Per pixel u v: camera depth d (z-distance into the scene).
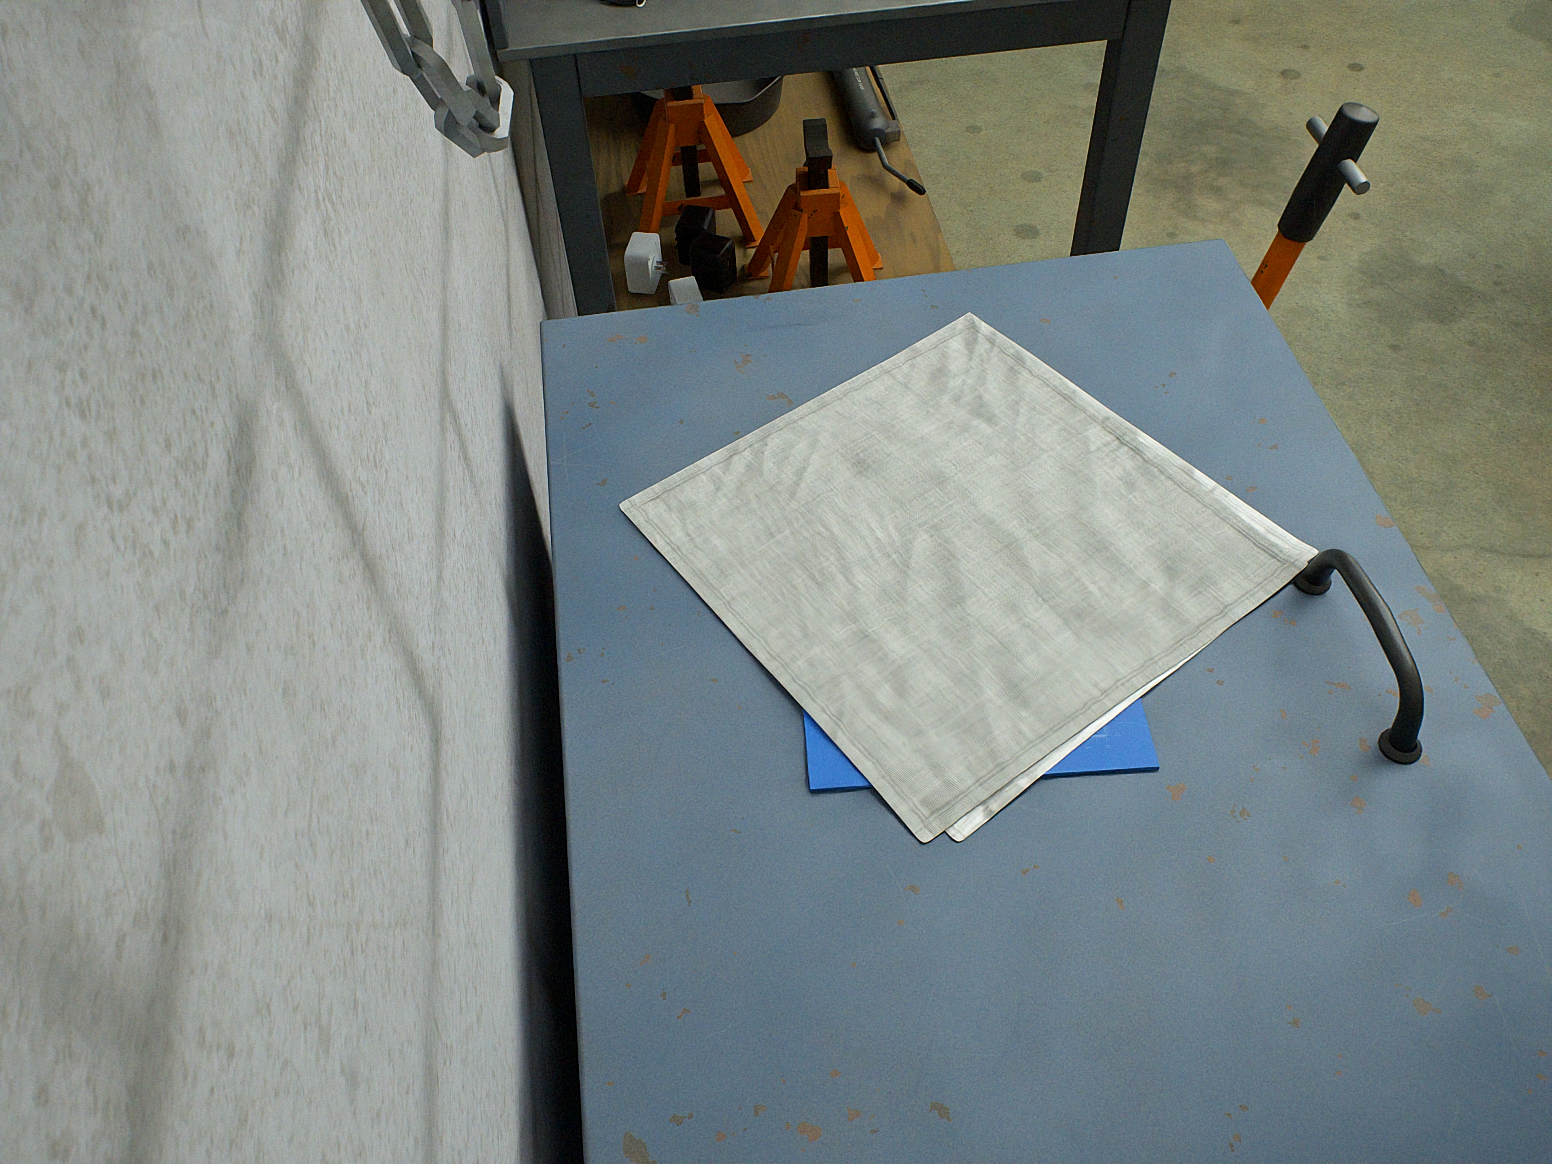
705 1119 0.557
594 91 1.167
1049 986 0.588
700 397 0.840
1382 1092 0.555
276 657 0.332
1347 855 0.624
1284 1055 0.566
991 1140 0.548
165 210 0.296
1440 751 0.658
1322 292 2.228
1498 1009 0.575
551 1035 0.710
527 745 0.771
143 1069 0.228
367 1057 0.363
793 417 0.822
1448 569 1.841
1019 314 0.881
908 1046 0.574
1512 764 0.652
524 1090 0.604
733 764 0.667
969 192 2.443
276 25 0.417
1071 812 0.643
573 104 1.171
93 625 0.233
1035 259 2.311
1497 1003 0.577
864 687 0.688
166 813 0.253
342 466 0.425
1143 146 2.519
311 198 0.432
